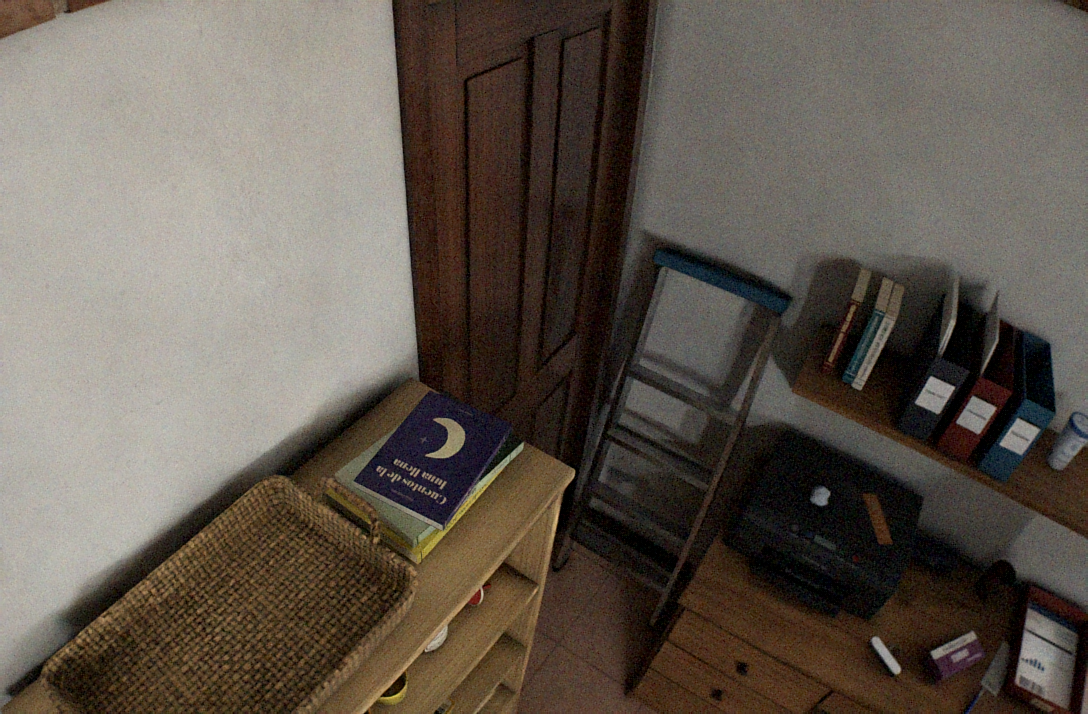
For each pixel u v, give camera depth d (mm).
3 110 446
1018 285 1006
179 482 767
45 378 571
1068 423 937
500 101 1016
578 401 1964
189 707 635
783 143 1249
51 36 450
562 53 1110
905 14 934
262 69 624
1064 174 844
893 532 1279
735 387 1667
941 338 1007
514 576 1096
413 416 905
